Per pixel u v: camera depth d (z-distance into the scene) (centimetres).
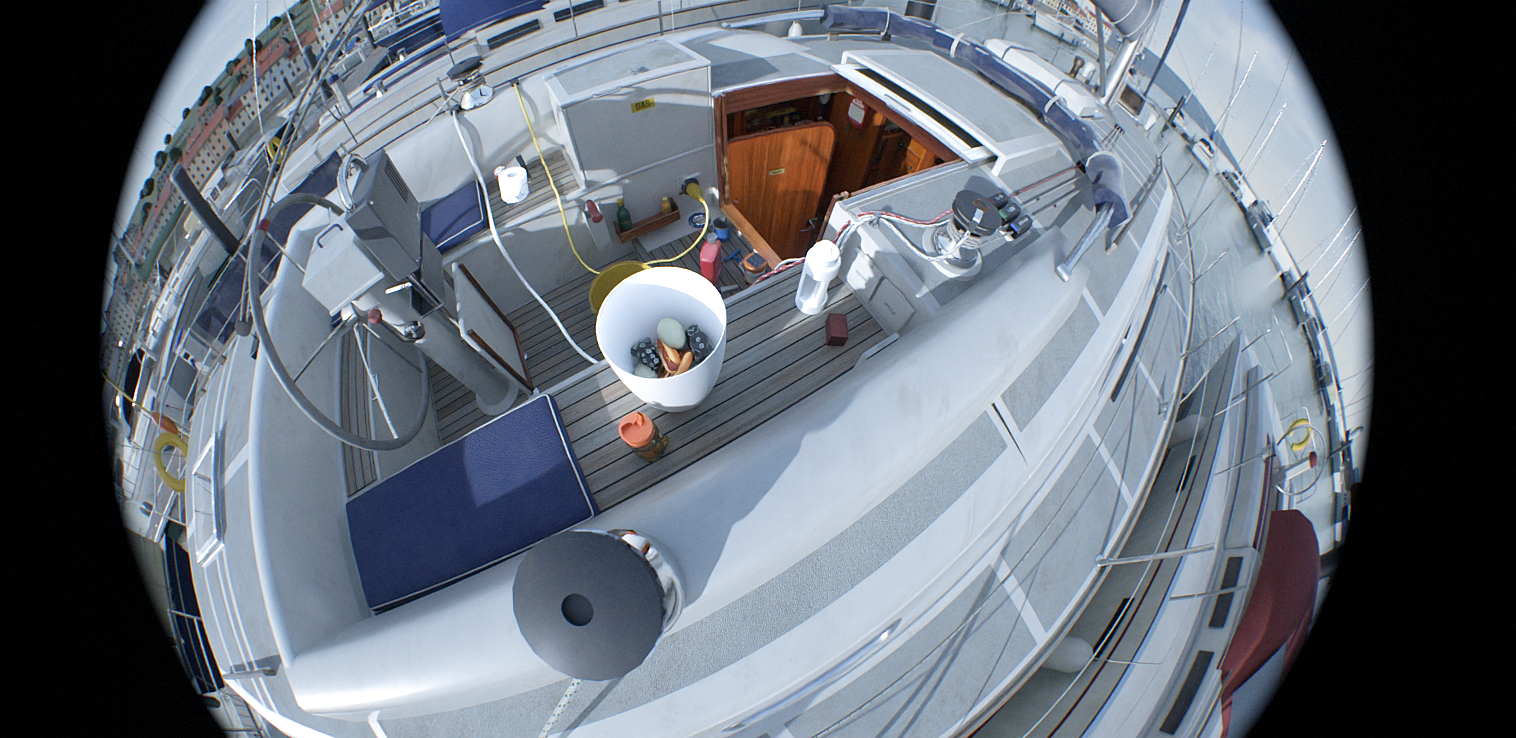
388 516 70.2
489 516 74.6
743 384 98.7
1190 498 126.0
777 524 53.1
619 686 54.7
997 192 113.5
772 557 52.6
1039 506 112.8
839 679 89.1
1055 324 80.6
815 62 156.5
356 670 31.0
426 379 105.9
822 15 157.5
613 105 111.2
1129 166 165.1
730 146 164.7
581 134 113.8
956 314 74.4
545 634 28.3
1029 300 74.4
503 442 83.0
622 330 83.7
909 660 90.7
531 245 140.5
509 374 114.7
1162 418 128.1
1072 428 100.2
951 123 133.6
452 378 143.3
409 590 62.9
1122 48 166.3
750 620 62.7
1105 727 59.8
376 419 92.6
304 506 57.5
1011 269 84.8
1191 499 124.1
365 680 30.6
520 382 122.0
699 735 57.7
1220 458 122.3
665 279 79.9
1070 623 87.0
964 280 94.5
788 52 165.3
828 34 184.4
